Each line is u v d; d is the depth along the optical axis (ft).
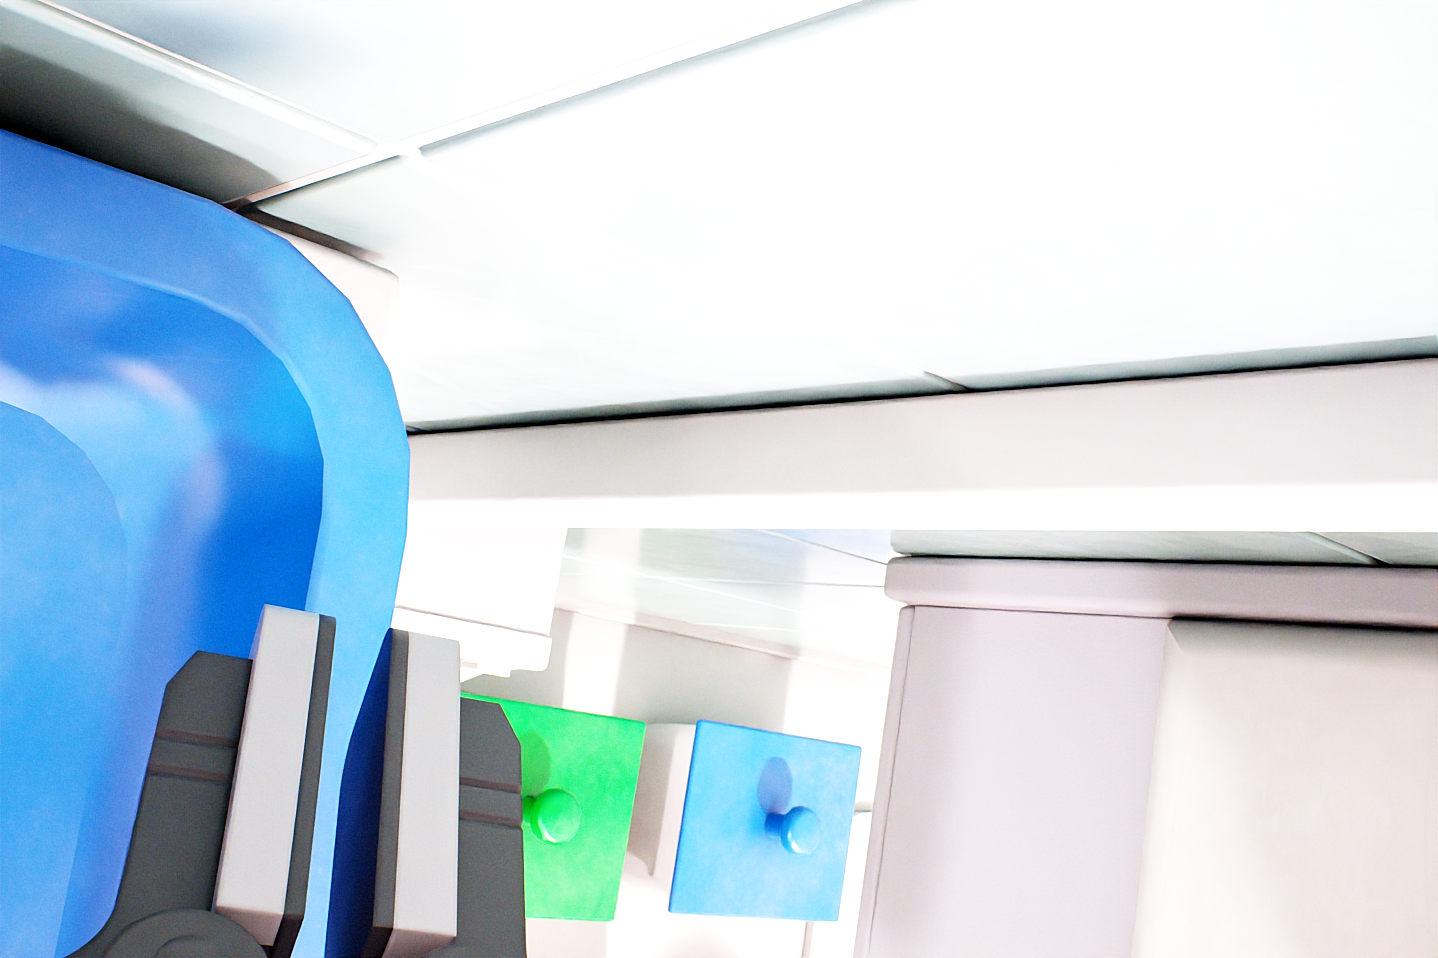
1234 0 0.359
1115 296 0.581
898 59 0.415
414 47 0.456
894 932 1.304
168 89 0.517
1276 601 1.095
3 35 0.492
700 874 2.380
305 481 0.573
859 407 0.800
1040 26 0.385
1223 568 1.132
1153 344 0.634
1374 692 1.017
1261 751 1.064
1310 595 1.077
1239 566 1.124
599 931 2.471
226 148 0.567
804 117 0.462
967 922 1.254
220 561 0.589
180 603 0.587
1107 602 1.196
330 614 0.566
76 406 0.568
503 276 0.686
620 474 0.932
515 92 0.477
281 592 0.571
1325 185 0.453
